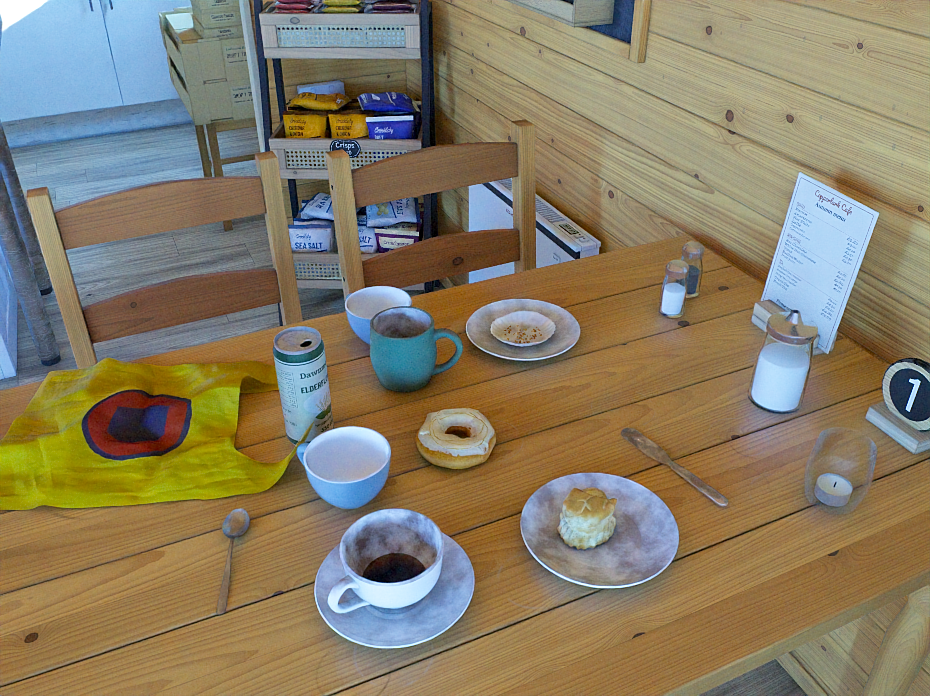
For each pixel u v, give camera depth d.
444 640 0.767
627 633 0.773
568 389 1.096
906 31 1.049
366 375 1.124
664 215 1.619
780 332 0.996
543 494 0.907
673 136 1.535
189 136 4.177
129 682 0.728
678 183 1.554
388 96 2.452
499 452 0.990
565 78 1.833
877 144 1.130
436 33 2.429
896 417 1.011
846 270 1.089
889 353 1.195
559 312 1.231
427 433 0.975
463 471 0.962
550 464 0.971
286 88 2.595
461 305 1.280
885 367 1.136
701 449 0.994
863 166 1.160
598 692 0.721
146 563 0.844
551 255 1.889
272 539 0.873
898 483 0.941
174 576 0.830
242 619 0.786
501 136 2.196
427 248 1.615
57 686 0.724
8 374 2.407
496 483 0.944
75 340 1.435
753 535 0.876
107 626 0.779
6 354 2.375
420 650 0.758
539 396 1.083
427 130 2.365
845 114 1.167
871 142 1.138
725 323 1.234
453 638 0.768
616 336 1.205
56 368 2.452
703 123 1.449
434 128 2.552
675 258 1.410
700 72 1.425
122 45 3.981
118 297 1.450
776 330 1.000
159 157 3.929
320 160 2.400
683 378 1.116
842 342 1.189
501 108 2.157
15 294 2.775
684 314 1.256
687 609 0.795
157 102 4.237
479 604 0.801
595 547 0.856
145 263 3.015
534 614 0.792
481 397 1.081
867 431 1.020
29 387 1.102
